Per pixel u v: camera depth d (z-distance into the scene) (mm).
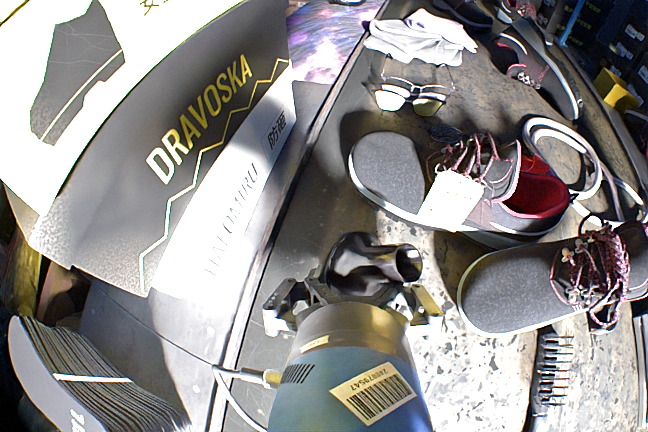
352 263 237
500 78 592
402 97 426
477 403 216
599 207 395
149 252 143
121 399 109
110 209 103
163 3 93
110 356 167
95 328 178
